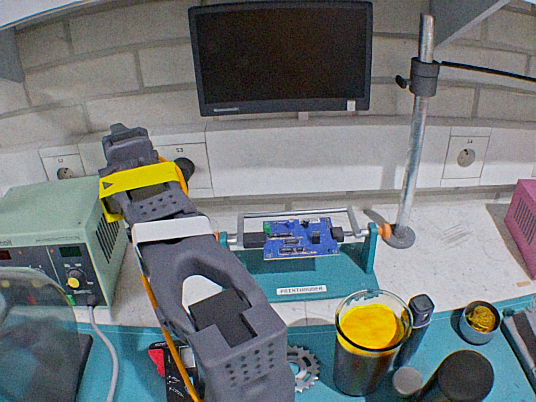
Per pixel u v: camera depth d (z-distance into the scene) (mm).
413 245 608
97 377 431
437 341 445
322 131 566
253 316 201
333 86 517
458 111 581
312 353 457
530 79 412
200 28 471
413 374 395
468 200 691
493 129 549
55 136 616
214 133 570
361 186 622
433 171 602
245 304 215
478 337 417
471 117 589
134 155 359
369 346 340
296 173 609
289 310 522
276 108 539
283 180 617
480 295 500
